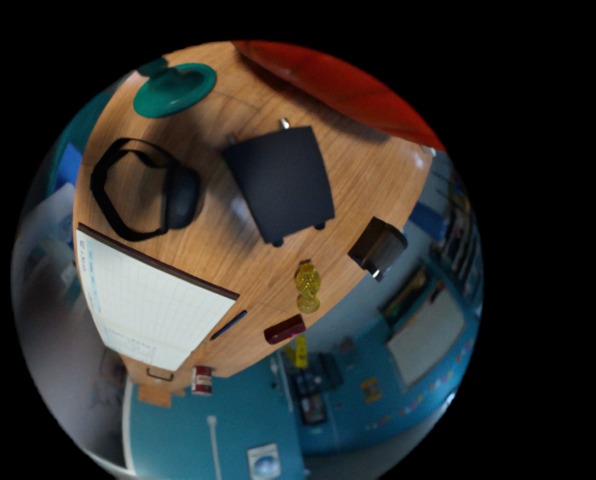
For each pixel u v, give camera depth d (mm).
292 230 147
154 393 979
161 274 196
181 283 211
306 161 101
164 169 121
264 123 100
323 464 1139
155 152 104
